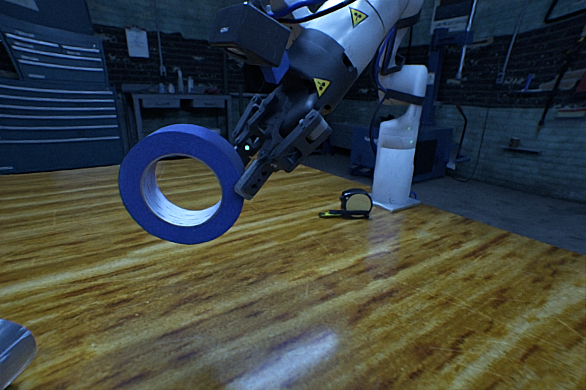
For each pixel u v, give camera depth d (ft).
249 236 2.107
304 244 2.016
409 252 1.957
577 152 10.135
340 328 1.320
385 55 2.237
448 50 12.616
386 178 2.628
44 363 1.143
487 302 1.508
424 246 2.038
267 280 1.631
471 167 12.681
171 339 1.243
